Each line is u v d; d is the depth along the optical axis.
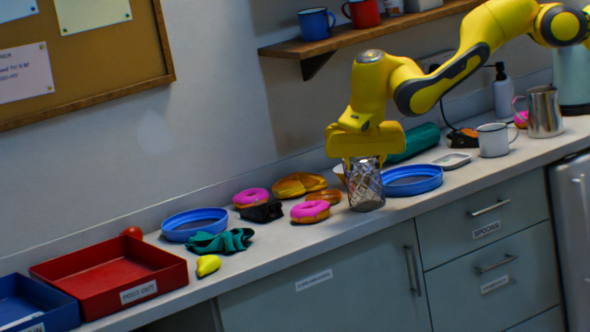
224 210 3.286
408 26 3.444
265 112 3.483
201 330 2.995
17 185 3.109
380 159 3.121
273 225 3.185
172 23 3.287
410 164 3.500
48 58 3.093
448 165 3.362
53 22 3.090
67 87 3.133
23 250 3.127
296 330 3.027
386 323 3.180
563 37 2.910
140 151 3.284
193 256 3.060
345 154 3.075
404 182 3.324
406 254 3.187
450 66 2.916
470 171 3.330
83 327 2.725
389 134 3.054
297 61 3.519
